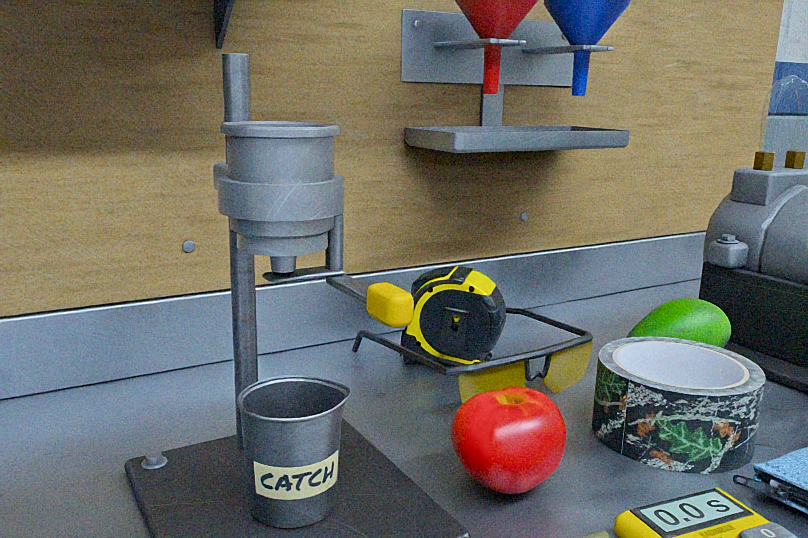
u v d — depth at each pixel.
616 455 0.453
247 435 0.350
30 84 0.479
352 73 0.597
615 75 0.750
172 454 0.426
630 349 0.503
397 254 0.660
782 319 0.592
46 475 0.415
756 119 0.888
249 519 0.364
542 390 0.549
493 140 0.578
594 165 0.763
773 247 0.609
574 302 0.782
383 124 0.622
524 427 0.380
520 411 0.386
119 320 0.540
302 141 0.317
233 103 0.382
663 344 0.509
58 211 0.505
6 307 0.502
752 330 0.616
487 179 0.694
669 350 0.509
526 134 0.594
